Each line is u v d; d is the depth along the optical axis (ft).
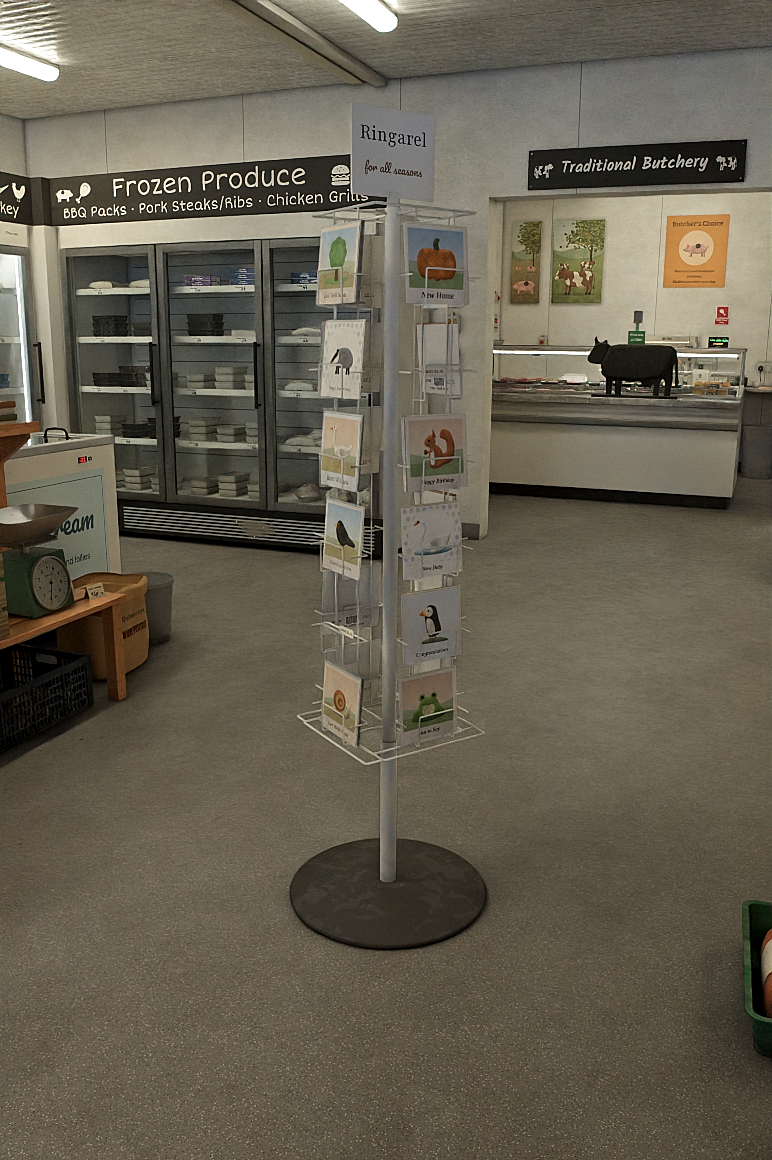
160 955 6.763
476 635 14.310
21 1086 5.512
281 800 9.111
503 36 16.763
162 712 11.247
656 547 20.603
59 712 11.167
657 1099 5.462
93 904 7.371
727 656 13.407
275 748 10.281
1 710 9.949
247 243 18.588
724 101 17.459
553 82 18.486
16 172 23.092
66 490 13.420
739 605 16.049
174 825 8.613
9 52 17.275
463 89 19.145
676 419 25.114
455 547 6.691
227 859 8.054
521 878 7.798
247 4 14.837
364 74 18.828
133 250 19.561
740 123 17.446
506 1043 5.924
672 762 9.986
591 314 33.680
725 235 31.472
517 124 18.918
